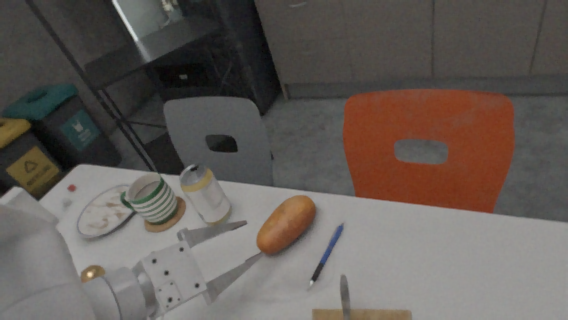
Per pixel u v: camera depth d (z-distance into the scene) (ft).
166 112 3.547
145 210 2.263
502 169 2.431
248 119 3.181
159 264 1.380
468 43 5.536
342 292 1.475
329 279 1.782
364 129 2.780
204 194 2.061
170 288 1.358
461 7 5.214
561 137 5.038
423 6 5.402
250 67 6.857
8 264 0.917
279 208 1.990
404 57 6.098
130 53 4.955
